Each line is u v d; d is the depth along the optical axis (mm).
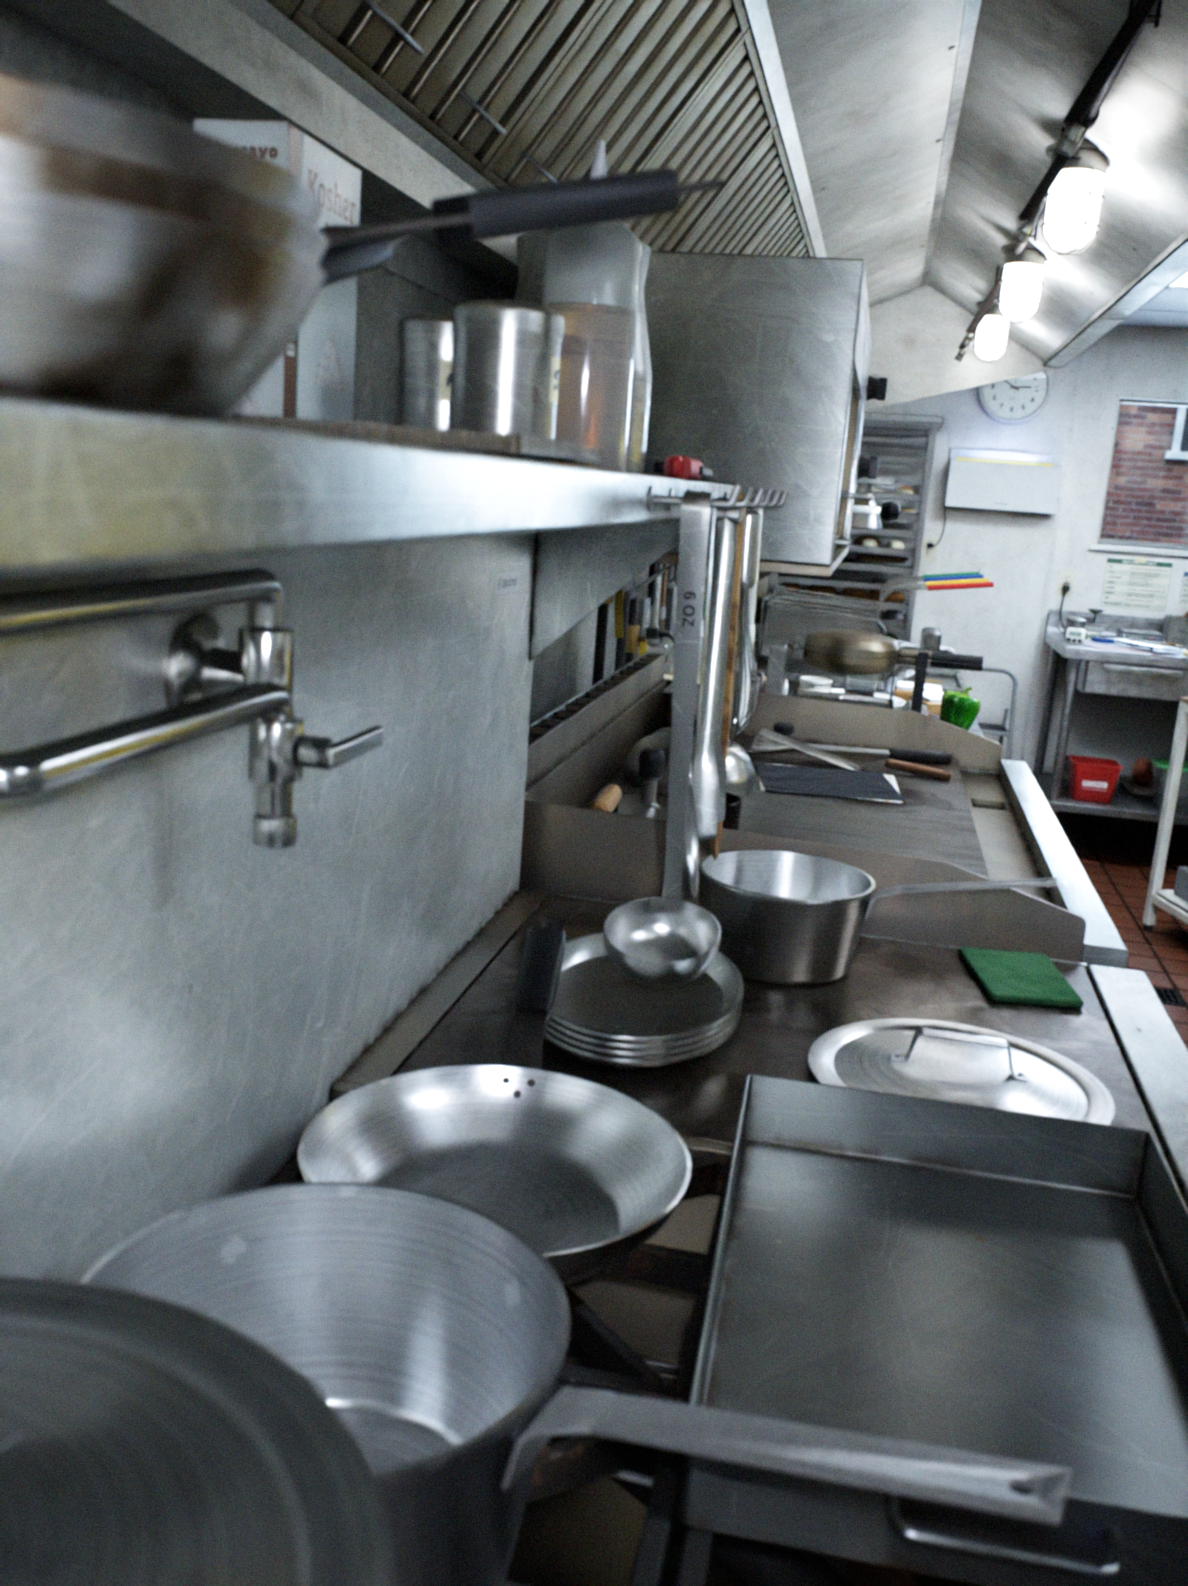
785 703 2836
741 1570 806
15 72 839
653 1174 955
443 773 1320
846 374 1685
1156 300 5164
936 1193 1006
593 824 1706
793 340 1690
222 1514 335
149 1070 809
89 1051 740
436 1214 713
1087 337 3994
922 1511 641
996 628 6272
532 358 848
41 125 310
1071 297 3651
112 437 301
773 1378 781
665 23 1625
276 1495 347
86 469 293
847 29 2052
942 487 6196
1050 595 6194
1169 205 2473
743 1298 857
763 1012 1341
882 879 1644
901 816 2229
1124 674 5517
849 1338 824
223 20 936
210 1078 892
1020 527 6162
